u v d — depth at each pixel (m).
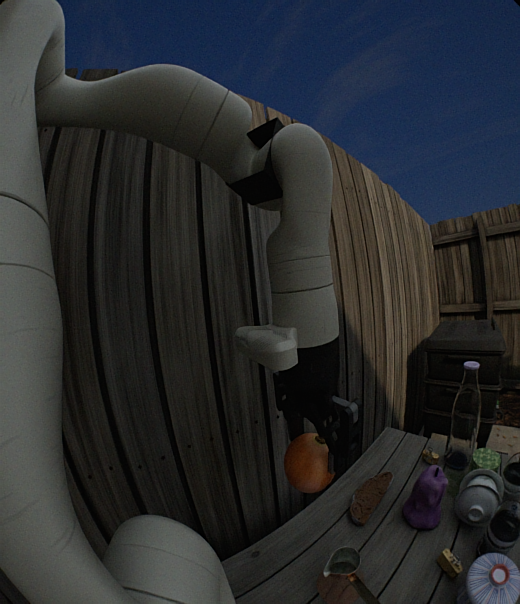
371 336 0.742
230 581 0.230
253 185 0.190
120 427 0.295
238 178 0.197
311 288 0.190
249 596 0.200
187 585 0.066
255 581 0.230
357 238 0.718
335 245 0.643
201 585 0.071
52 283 0.071
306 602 0.178
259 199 0.212
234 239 0.437
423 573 0.149
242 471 0.422
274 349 0.162
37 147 0.057
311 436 0.256
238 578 0.237
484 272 1.179
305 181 0.165
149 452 0.319
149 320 0.353
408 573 0.164
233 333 0.428
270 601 0.188
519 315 0.936
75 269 0.267
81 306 0.273
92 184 0.281
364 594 0.128
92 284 0.296
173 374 0.358
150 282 0.356
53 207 0.237
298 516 0.376
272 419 0.472
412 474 0.388
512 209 0.869
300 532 0.332
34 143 0.053
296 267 0.188
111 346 0.299
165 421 0.356
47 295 0.064
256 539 0.429
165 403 0.360
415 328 1.101
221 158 0.161
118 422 0.294
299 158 0.156
